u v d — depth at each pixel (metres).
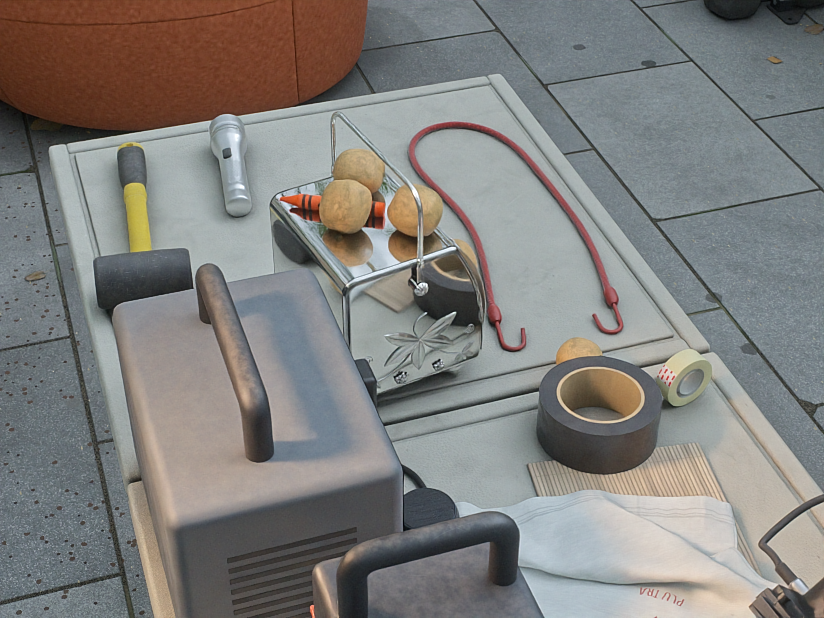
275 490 0.998
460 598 0.728
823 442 2.354
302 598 1.067
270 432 1.008
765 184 2.975
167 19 2.806
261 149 1.710
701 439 1.312
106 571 2.124
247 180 1.622
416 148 1.714
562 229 1.580
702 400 1.355
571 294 1.486
